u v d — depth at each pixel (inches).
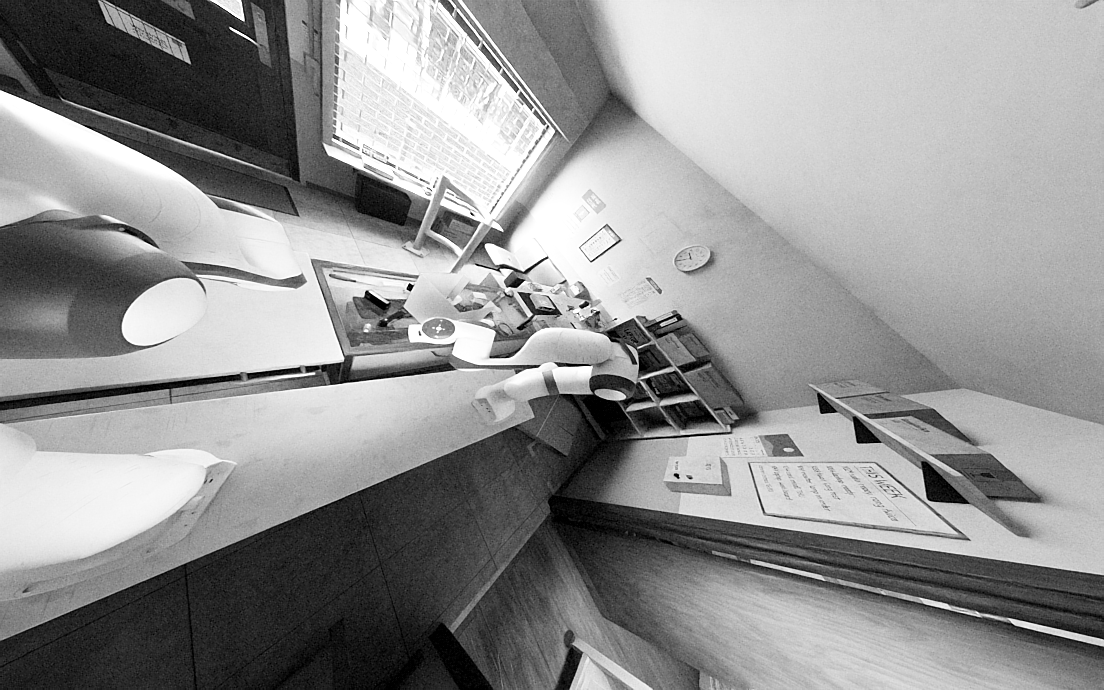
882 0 20.56
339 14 51.57
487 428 32.46
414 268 87.92
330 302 28.82
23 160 4.41
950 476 27.23
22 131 4.38
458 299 43.89
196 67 50.39
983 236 27.26
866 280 48.95
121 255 4.65
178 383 32.58
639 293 90.16
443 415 29.48
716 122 50.18
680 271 79.88
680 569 40.85
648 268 86.47
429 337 17.95
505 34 55.76
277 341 22.88
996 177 22.93
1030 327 30.39
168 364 17.73
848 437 47.67
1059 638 20.06
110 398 32.06
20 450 5.95
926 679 24.61
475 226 122.09
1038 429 34.85
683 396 77.18
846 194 37.71
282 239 14.36
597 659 43.31
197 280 6.00
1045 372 33.13
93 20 42.24
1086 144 17.85
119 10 40.94
